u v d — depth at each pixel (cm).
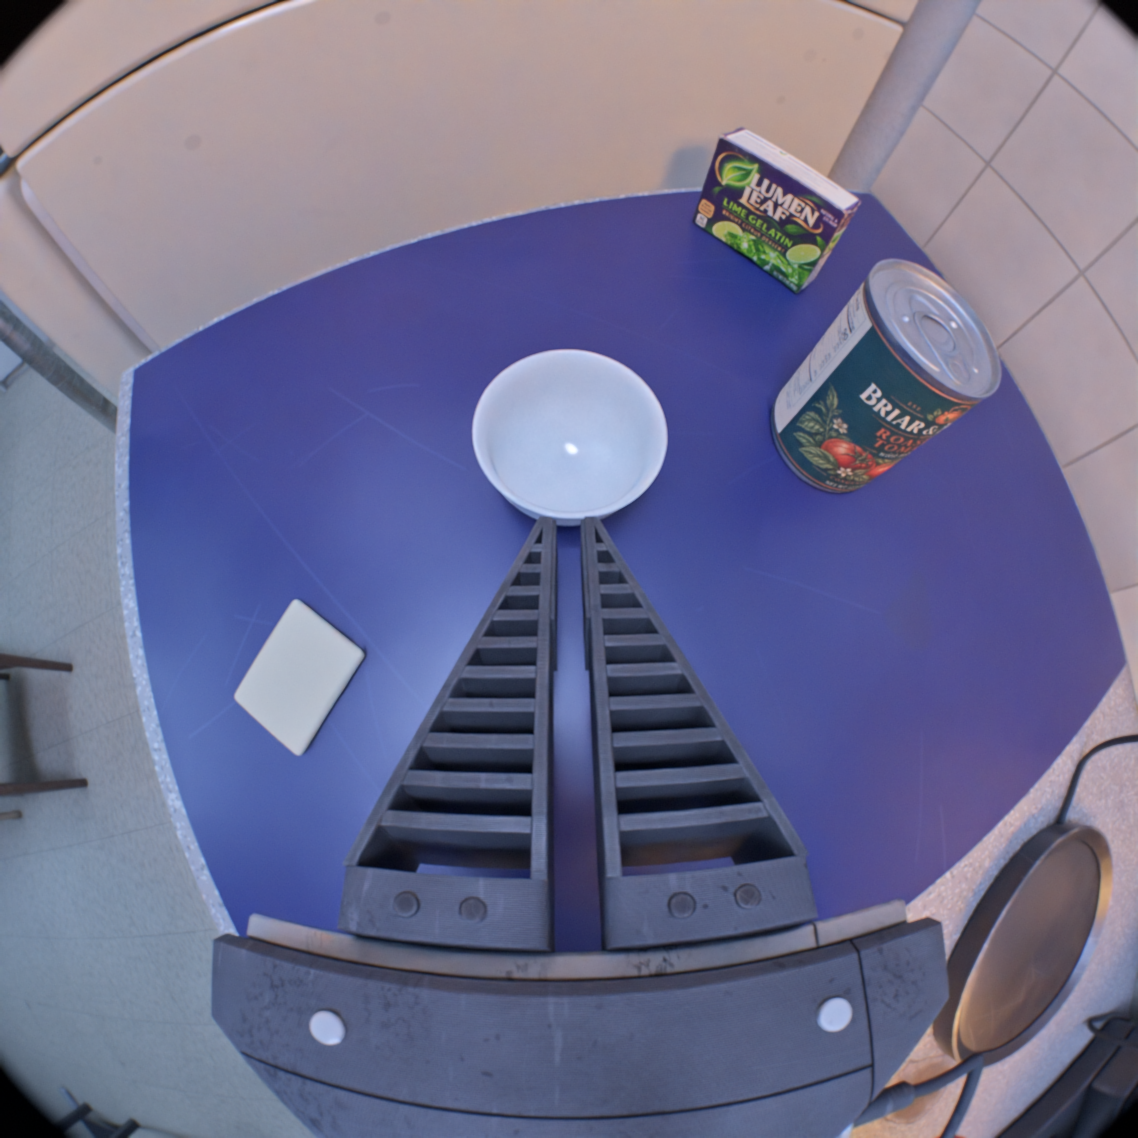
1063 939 16.8
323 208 23.2
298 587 20.4
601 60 19.7
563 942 17.7
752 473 23.6
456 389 23.3
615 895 7.2
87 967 69.8
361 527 21.3
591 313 25.2
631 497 17.2
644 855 9.5
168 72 9.6
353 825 18.2
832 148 30.2
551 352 18.4
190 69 10.3
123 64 7.4
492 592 21.1
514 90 20.4
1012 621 23.2
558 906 18.1
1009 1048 14.3
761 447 24.0
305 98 15.7
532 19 15.9
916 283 15.7
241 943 5.7
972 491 25.0
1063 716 22.1
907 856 19.5
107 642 99.0
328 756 18.8
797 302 27.0
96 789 88.3
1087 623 23.9
